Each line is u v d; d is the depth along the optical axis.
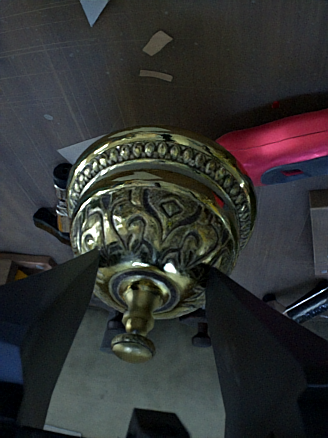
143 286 0.150
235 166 0.169
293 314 0.452
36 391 0.093
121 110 0.237
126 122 0.247
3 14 0.176
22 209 0.373
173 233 0.145
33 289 0.096
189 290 0.155
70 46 0.195
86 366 0.629
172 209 0.147
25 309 0.084
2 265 0.469
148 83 0.215
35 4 0.170
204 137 0.165
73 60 0.204
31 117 0.250
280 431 0.081
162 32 0.180
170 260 0.147
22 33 0.187
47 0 0.168
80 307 0.127
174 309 0.163
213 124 0.238
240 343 0.114
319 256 0.346
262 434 0.090
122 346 0.132
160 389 0.593
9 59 0.205
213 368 0.598
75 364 0.633
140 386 0.600
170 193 0.150
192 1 0.163
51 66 0.209
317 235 0.311
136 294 0.150
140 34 0.184
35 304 0.088
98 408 0.590
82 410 0.591
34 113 0.247
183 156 0.161
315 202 0.278
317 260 0.354
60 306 0.100
